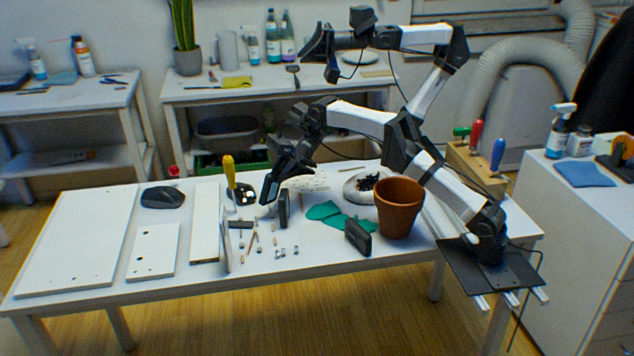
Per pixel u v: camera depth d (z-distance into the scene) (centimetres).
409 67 271.6
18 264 225.5
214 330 189.8
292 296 205.4
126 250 117.7
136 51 236.7
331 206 131.1
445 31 132.0
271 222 127.1
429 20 272.7
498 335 147.1
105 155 250.8
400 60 268.0
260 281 114.0
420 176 106.7
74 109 201.8
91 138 258.2
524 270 106.1
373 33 128.4
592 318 143.3
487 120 288.8
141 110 249.3
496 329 145.0
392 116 107.5
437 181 104.7
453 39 131.9
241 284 113.3
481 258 106.3
